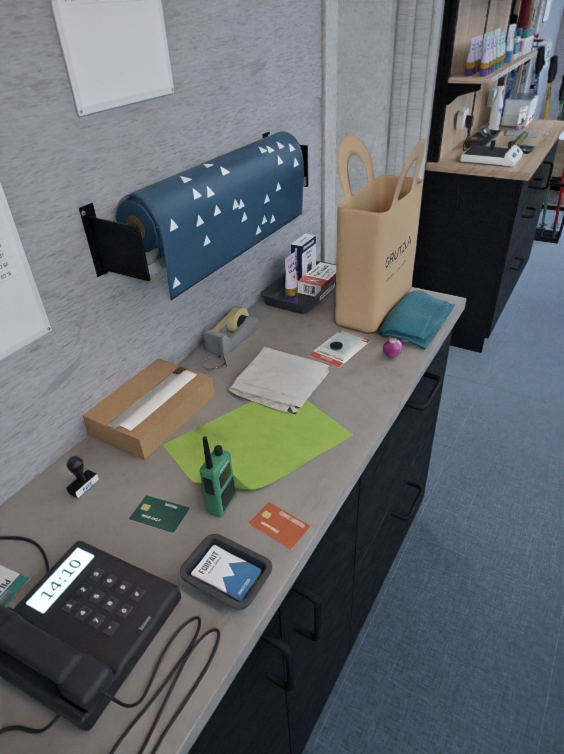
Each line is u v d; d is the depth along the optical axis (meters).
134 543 0.827
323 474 0.927
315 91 1.422
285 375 1.146
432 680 1.493
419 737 1.382
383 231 1.141
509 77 3.155
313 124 1.460
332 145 1.565
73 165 0.847
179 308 1.175
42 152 0.796
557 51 4.747
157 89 0.947
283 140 1.173
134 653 0.660
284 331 1.319
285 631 0.896
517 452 2.193
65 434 0.987
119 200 0.892
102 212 0.922
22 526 0.863
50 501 0.904
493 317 2.657
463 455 2.192
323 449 0.974
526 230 2.879
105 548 0.822
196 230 0.960
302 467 0.943
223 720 0.755
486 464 2.146
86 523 0.863
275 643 0.789
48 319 0.886
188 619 0.723
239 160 1.053
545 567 1.762
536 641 1.568
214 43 1.046
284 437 1.006
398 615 1.650
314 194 1.576
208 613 0.729
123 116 0.905
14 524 0.867
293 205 1.247
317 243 1.683
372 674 1.513
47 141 0.798
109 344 1.022
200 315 1.250
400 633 1.604
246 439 1.006
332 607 1.143
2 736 0.617
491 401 2.463
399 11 2.043
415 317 1.273
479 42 2.224
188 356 1.246
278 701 0.976
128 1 0.847
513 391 2.516
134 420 0.985
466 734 1.383
